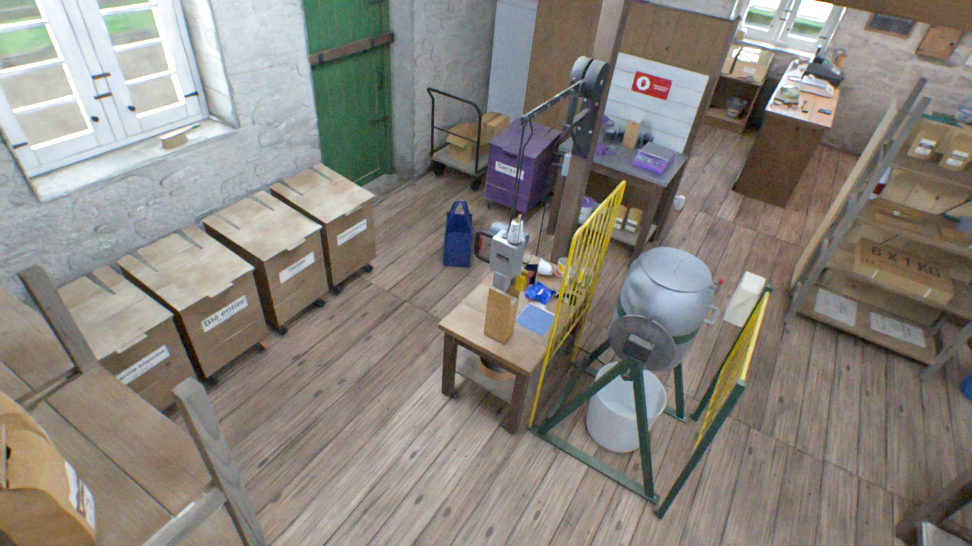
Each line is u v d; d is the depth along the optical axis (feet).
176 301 8.865
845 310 13.099
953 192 11.528
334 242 11.599
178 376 9.336
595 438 10.107
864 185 12.365
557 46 14.600
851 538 9.121
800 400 11.438
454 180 17.404
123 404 4.479
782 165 17.355
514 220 7.602
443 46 15.590
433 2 14.453
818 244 13.387
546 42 14.710
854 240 13.087
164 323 8.648
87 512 3.592
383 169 17.054
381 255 13.977
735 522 9.148
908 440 10.868
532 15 16.300
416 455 9.570
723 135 22.502
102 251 9.367
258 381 10.499
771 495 9.613
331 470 9.200
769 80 22.443
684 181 18.876
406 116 15.828
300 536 8.300
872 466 10.300
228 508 4.293
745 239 16.264
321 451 9.466
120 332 8.234
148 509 3.835
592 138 9.148
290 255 10.550
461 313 9.648
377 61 14.822
